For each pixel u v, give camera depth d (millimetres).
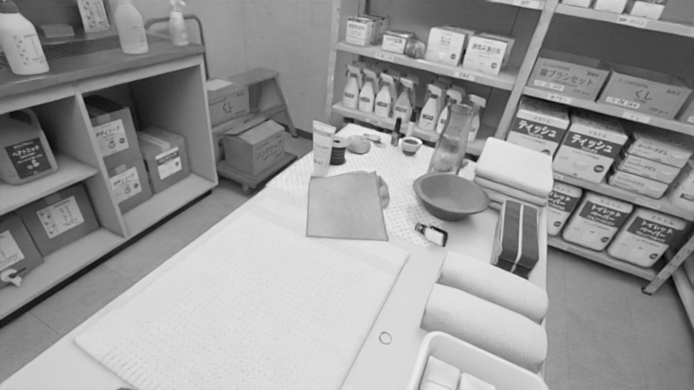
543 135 1680
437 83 1944
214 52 2410
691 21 1542
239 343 487
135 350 461
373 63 2285
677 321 1682
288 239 671
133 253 1644
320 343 501
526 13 1799
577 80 1517
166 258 1643
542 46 1837
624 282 1868
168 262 598
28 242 1338
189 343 479
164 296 534
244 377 450
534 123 1670
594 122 1644
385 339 526
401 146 1002
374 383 469
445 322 508
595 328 1593
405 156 1019
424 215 793
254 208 734
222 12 2352
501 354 485
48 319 1326
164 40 1598
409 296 598
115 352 452
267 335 502
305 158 943
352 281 603
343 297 573
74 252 1482
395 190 864
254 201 765
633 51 1683
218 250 625
